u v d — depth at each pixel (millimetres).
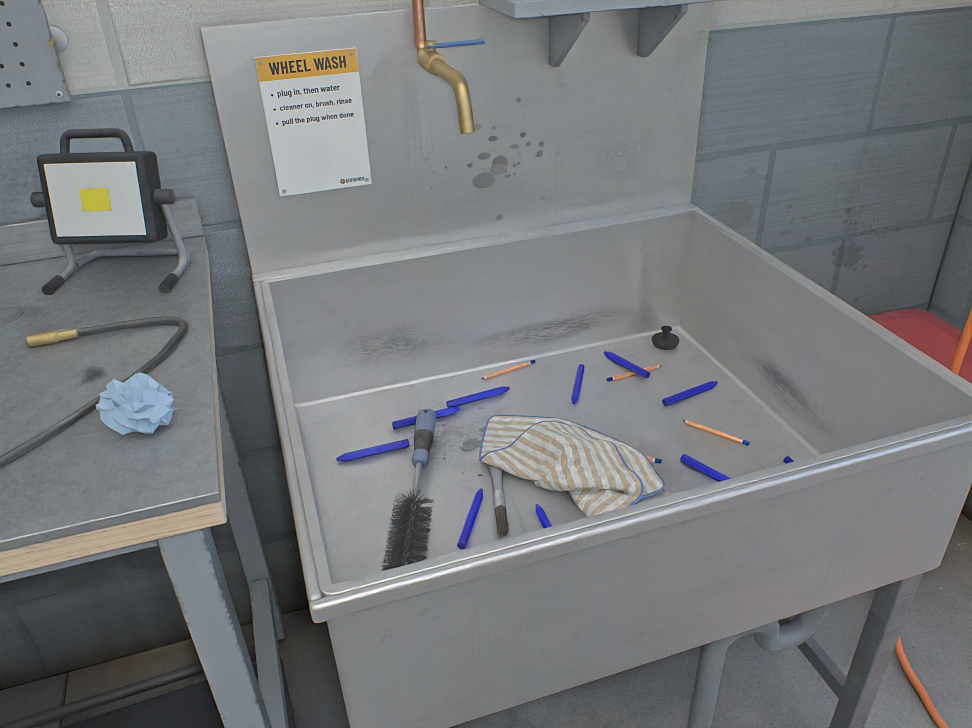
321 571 740
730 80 1419
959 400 962
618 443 1263
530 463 1215
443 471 1240
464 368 1481
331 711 1525
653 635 915
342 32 1154
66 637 1572
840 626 1655
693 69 1364
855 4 1422
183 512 719
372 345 1392
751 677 1559
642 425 1325
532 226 1419
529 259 1406
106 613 1574
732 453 1255
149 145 1163
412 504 1133
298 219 1275
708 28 1335
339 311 1337
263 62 1136
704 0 1139
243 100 1158
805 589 971
